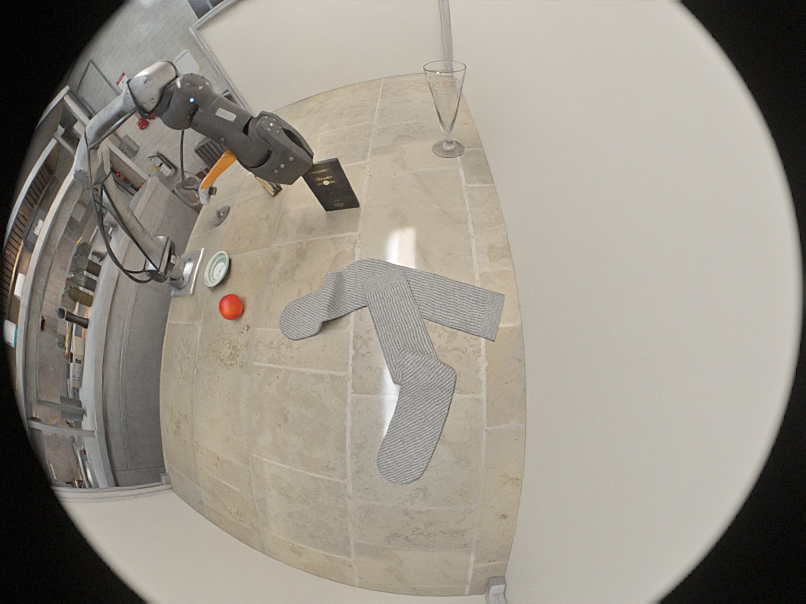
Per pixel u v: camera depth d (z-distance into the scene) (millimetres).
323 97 717
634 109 65
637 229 96
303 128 642
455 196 442
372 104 622
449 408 321
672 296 71
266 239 491
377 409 340
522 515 224
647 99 51
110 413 342
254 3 270
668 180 61
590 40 64
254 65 536
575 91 114
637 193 90
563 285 209
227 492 308
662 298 79
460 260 396
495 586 166
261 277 458
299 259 453
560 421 194
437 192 451
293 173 340
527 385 307
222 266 485
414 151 504
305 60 579
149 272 376
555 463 183
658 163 64
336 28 468
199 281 501
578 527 100
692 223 51
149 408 559
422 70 665
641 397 88
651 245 86
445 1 359
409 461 301
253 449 340
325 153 560
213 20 257
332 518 281
